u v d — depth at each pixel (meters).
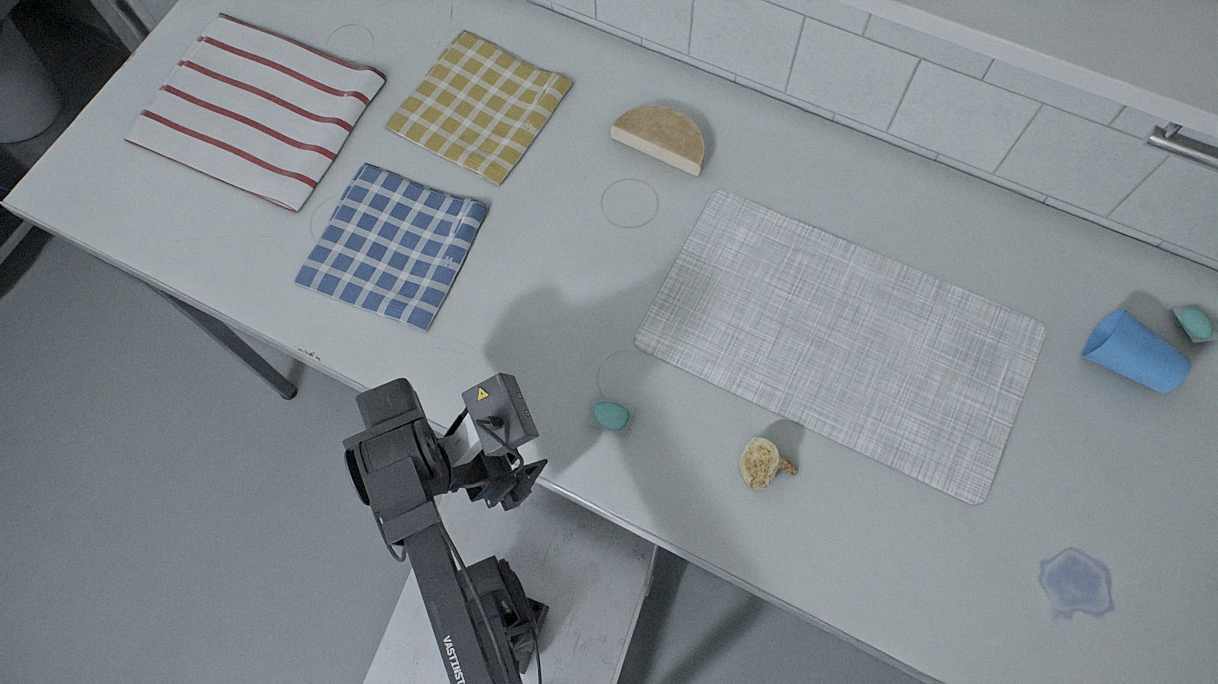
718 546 1.005
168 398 2.050
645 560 1.162
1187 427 1.042
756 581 0.989
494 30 1.294
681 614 1.838
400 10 1.313
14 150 2.082
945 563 0.991
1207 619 0.962
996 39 0.647
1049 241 1.139
